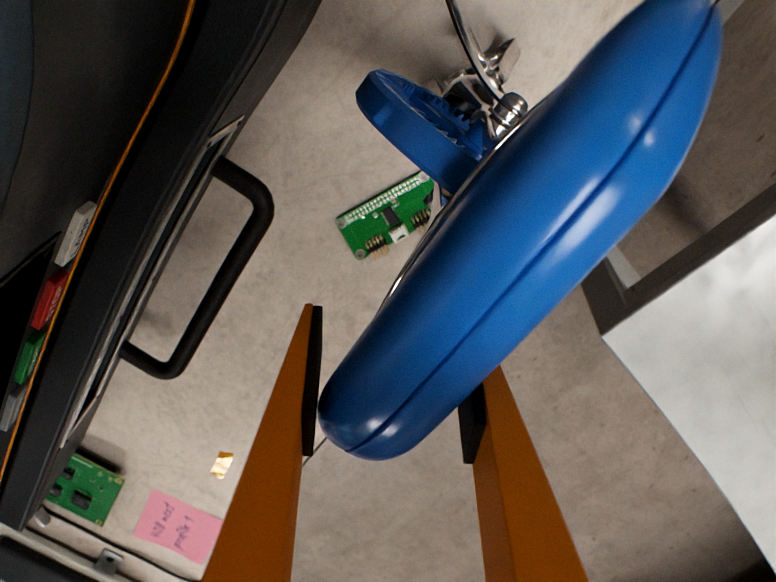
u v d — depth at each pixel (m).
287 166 0.354
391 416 0.105
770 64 0.947
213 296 0.354
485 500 0.102
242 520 0.088
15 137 0.129
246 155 0.351
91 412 0.433
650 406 1.443
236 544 0.085
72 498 0.559
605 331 0.537
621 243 1.180
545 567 0.085
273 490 0.092
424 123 0.134
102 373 0.385
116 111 0.179
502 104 0.151
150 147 0.223
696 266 0.480
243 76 0.210
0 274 0.175
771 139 1.001
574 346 1.361
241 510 0.089
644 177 0.073
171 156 0.226
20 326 0.226
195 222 0.385
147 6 0.157
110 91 0.163
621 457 1.562
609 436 1.521
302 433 0.107
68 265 0.250
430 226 0.138
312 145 0.343
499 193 0.080
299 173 0.356
